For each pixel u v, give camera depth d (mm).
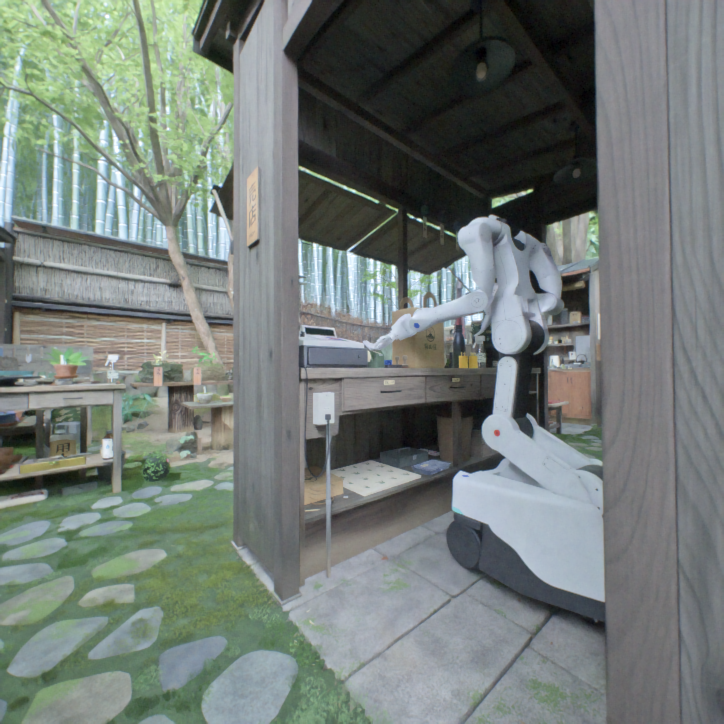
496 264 1444
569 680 869
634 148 406
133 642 987
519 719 773
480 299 1355
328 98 1919
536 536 1125
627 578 409
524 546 1138
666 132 386
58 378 2410
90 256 4897
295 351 1204
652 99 393
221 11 1501
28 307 4422
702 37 365
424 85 1886
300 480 1253
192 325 5708
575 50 1565
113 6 4740
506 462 1648
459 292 4991
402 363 1768
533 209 2682
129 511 1929
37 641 1002
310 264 12599
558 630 1035
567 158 2463
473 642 992
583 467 1212
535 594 1095
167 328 5473
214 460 3024
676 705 375
